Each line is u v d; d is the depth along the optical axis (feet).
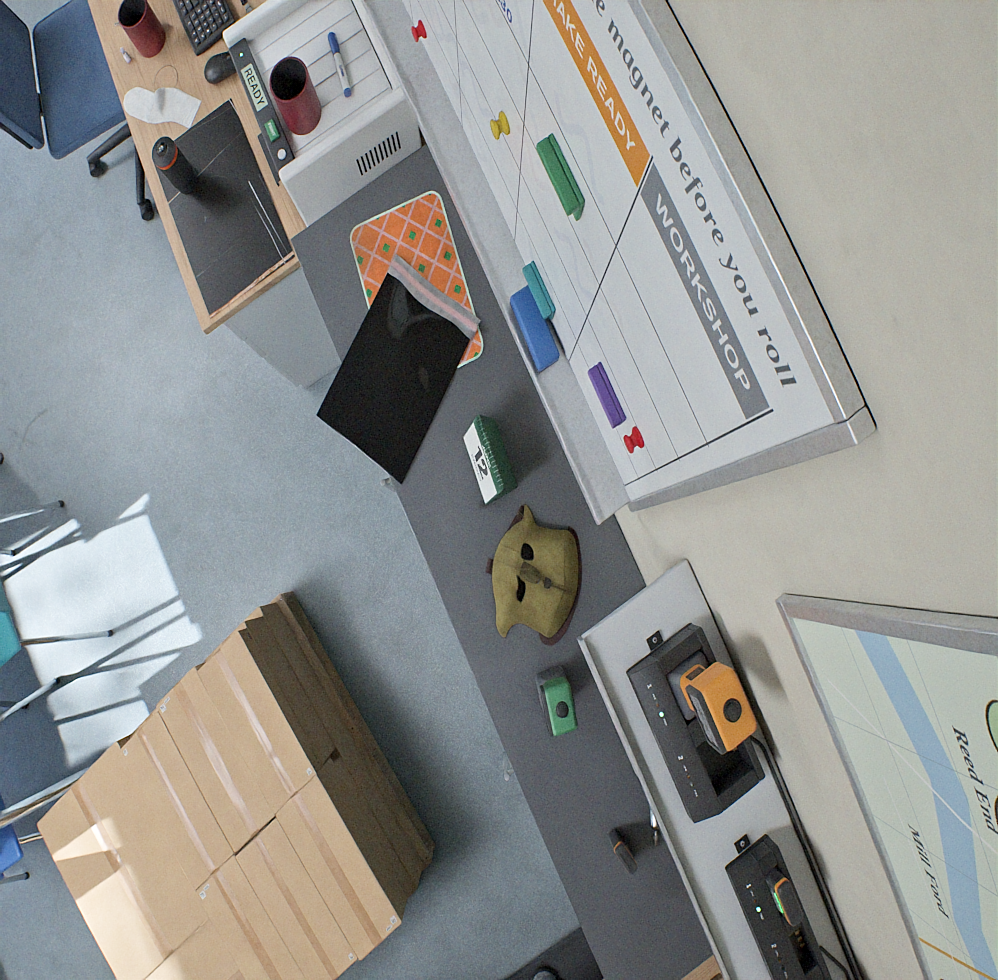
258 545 7.276
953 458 1.150
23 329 7.489
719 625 3.088
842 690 1.972
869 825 2.105
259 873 5.420
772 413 1.677
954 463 1.152
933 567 1.335
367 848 5.603
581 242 2.573
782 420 1.641
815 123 1.153
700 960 4.106
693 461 2.384
